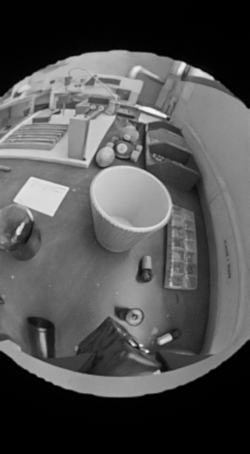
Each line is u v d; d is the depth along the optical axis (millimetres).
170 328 201
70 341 161
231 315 150
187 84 479
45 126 362
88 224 267
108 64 919
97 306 202
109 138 433
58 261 222
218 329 160
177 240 283
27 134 330
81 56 611
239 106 151
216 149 329
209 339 187
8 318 145
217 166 328
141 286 233
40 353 104
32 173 296
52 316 175
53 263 218
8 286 175
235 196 253
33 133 331
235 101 155
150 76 667
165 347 178
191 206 356
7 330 130
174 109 728
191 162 381
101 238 219
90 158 340
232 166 263
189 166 392
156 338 188
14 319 149
